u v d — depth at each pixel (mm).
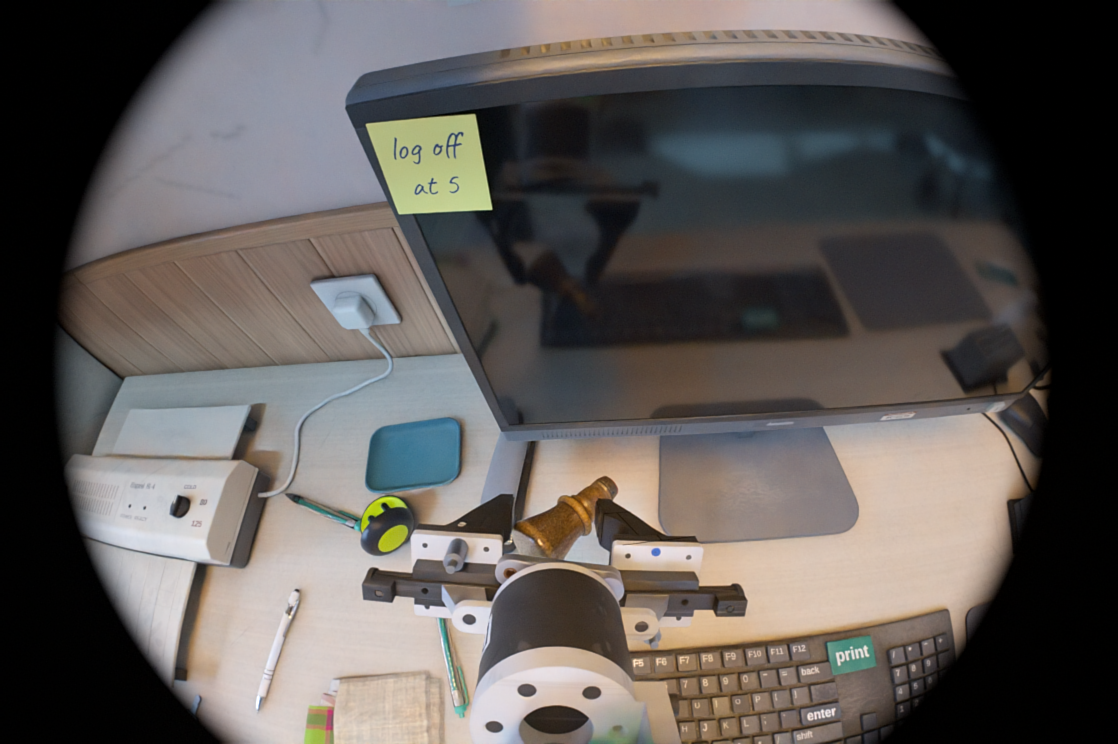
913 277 232
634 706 125
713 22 291
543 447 530
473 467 527
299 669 417
